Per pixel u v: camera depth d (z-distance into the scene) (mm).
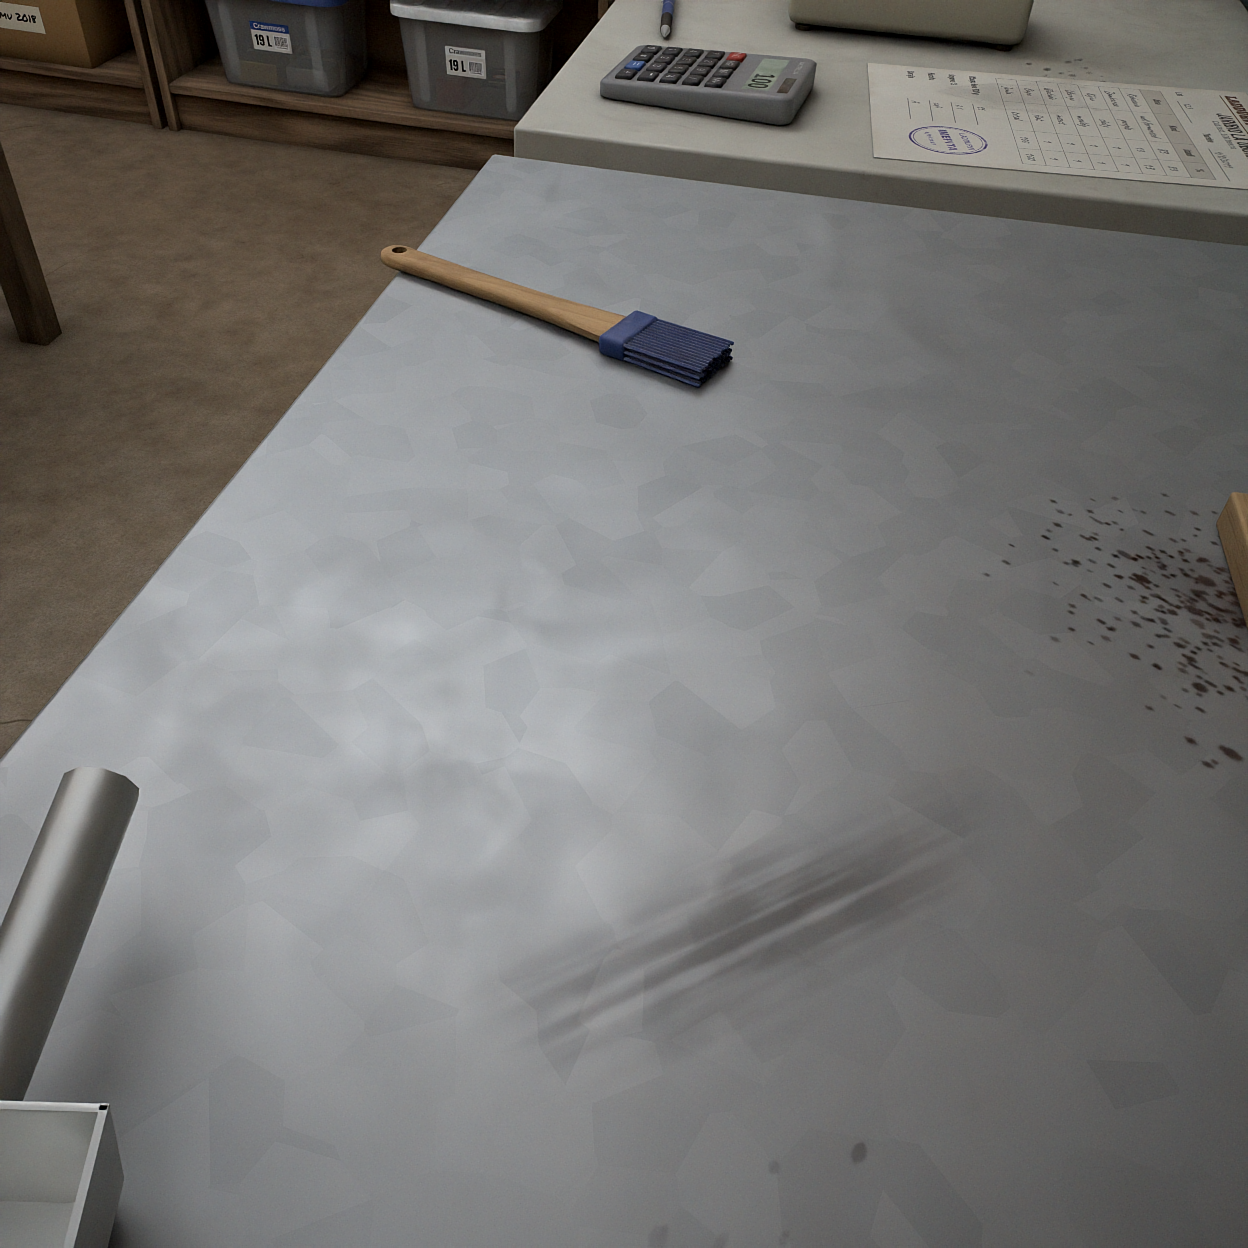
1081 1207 281
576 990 316
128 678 395
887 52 975
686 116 838
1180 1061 310
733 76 856
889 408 552
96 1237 240
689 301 624
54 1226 265
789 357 584
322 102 2936
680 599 440
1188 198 764
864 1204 279
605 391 551
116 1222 268
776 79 849
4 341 2214
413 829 354
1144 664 426
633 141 797
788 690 407
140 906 329
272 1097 291
